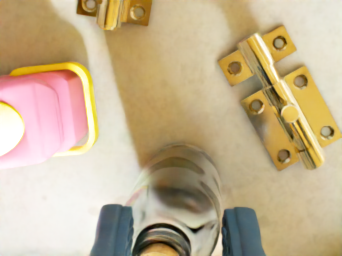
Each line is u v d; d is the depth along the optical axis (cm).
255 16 24.4
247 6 24.4
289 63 24.7
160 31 25.1
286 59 24.7
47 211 27.6
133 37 25.3
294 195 26.0
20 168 27.3
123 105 26.0
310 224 26.2
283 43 24.5
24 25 25.7
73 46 25.6
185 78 25.4
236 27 24.6
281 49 24.5
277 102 23.7
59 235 27.8
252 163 25.9
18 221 27.9
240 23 24.6
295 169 25.7
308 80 24.6
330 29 24.2
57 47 25.7
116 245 16.4
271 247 26.7
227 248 16.9
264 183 26.0
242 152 25.8
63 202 27.4
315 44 24.4
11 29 25.8
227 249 16.9
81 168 26.9
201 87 25.4
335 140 25.0
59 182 27.2
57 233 27.8
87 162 26.8
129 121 26.1
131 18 24.9
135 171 26.6
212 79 25.3
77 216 27.5
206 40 24.9
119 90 25.9
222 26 24.7
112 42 25.4
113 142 26.4
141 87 25.7
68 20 25.4
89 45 25.6
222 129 25.7
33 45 25.8
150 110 25.9
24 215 27.8
